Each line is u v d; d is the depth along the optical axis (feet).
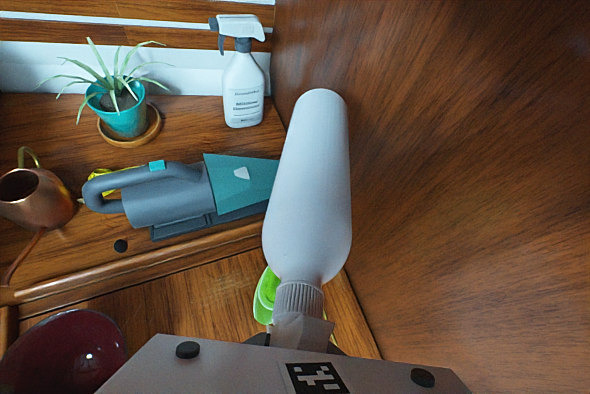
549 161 0.679
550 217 0.705
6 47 2.042
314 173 0.674
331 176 0.684
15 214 1.573
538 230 0.739
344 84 1.436
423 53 0.943
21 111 2.153
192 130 2.310
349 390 0.232
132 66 2.306
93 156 2.072
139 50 2.199
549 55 0.630
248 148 2.312
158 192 1.653
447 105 0.904
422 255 1.189
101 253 1.777
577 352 0.721
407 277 1.325
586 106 0.593
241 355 0.264
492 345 0.963
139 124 2.087
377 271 1.574
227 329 1.688
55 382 1.353
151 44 2.151
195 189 1.703
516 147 0.741
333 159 0.736
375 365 0.275
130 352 1.565
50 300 1.621
